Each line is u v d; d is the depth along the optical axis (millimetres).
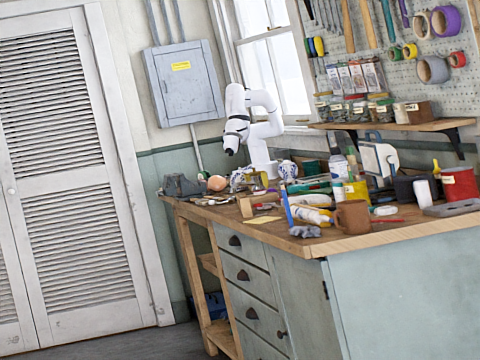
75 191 4739
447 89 2651
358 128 3057
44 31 4732
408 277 2403
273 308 2947
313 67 3559
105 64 4741
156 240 4773
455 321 2415
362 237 2359
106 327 4736
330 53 3417
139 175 4749
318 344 2573
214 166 4887
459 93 2591
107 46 4744
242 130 3630
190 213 3810
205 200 3471
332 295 2380
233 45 4755
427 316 2406
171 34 4852
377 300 2392
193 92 4783
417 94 2833
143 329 4760
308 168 3721
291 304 2735
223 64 4839
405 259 2403
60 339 4708
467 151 2654
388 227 2402
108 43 4745
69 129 4750
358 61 3114
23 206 4706
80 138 4750
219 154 4892
